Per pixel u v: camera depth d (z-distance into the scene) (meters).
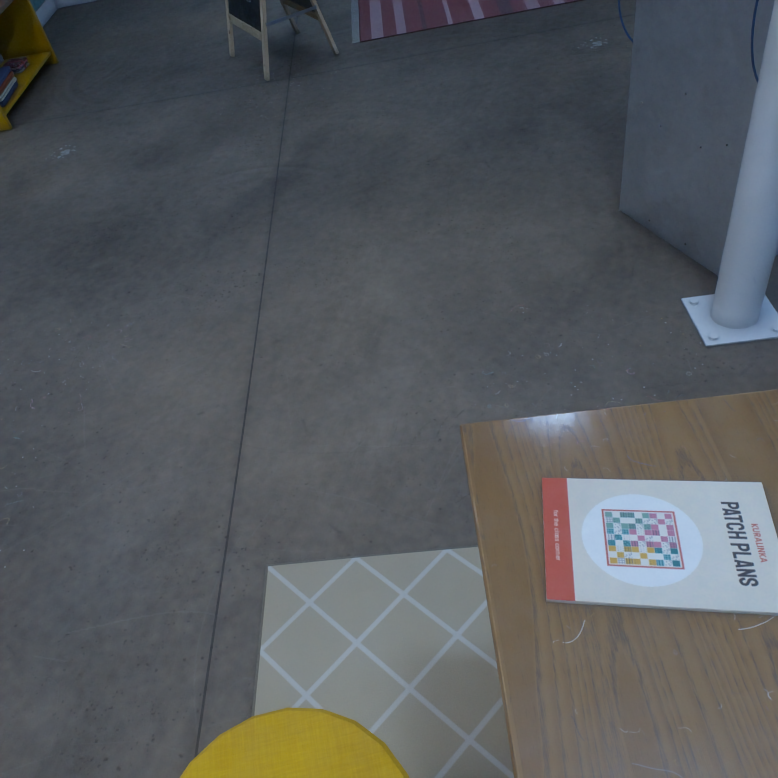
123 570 1.763
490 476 0.843
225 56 4.109
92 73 4.284
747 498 0.761
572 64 3.266
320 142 3.180
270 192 2.949
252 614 1.617
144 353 2.347
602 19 3.549
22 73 4.254
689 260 2.197
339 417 1.992
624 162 2.313
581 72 3.195
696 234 2.138
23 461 2.091
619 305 2.112
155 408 2.151
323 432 1.963
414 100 3.302
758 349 1.902
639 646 0.680
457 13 3.930
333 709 1.436
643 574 0.722
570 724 0.644
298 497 1.821
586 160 2.691
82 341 2.451
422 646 1.492
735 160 1.888
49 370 2.369
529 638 0.703
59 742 1.494
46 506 1.953
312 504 1.798
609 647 0.684
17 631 1.697
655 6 1.931
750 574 0.704
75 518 1.906
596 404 1.866
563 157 2.734
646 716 0.638
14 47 4.450
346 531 1.725
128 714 1.509
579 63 3.260
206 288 2.547
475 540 1.647
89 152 3.516
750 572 0.705
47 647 1.653
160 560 1.763
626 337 2.016
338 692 1.458
